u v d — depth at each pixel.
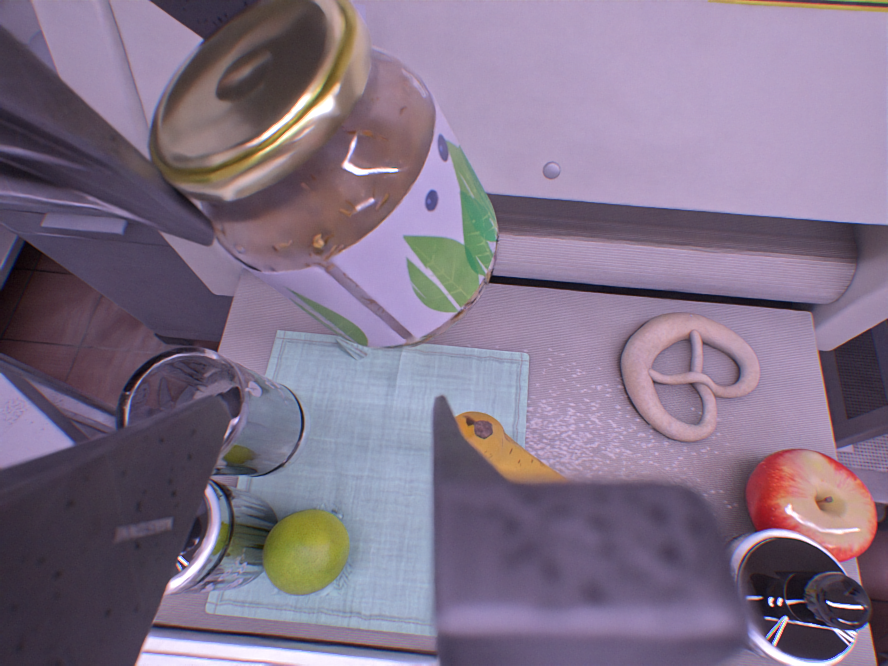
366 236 0.159
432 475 0.092
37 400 0.505
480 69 0.314
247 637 0.375
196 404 0.139
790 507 0.357
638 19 0.293
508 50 0.307
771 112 0.317
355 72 0.141
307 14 0.153
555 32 0.299
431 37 0.306
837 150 0.327
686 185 0.347
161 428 0.121
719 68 0.305
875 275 0.420
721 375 0.458
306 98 0.136
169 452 0.125
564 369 0.458
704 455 0.431
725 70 0.305
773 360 0.464
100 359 1.380
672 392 0.451
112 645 0.109
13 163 0.155
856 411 0.951
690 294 0.524
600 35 0.299
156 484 0.121
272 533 0.362
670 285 0.461
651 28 0.295
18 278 1.466
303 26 0.152
